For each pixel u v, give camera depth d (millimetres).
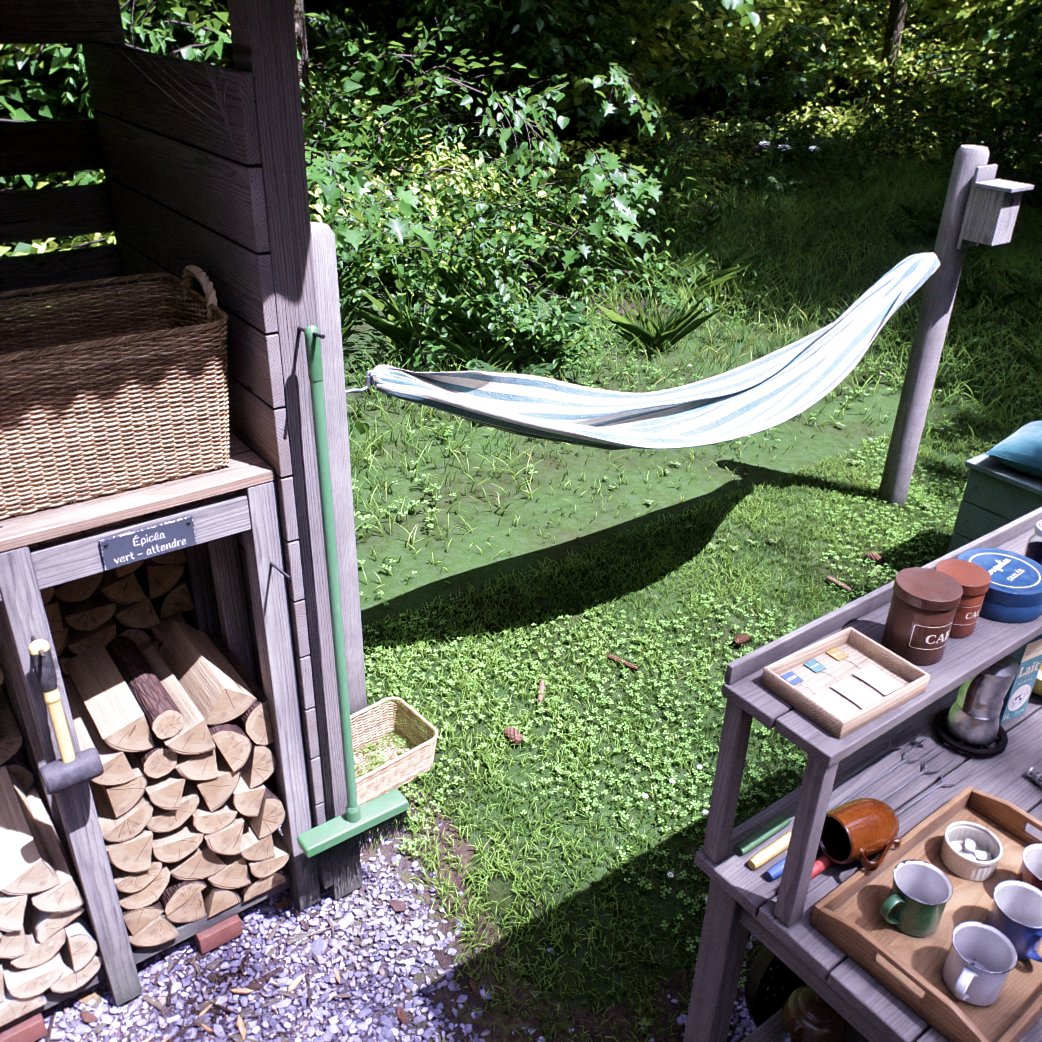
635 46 12989
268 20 1534
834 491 4533
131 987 2214
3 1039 2086
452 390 2875
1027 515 1900
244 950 2368
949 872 1611
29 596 1702
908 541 4165
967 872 1591
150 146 1979
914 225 9252
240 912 2462
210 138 1706
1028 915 1508
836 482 4658
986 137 10849
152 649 2256
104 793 2120
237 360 1903
